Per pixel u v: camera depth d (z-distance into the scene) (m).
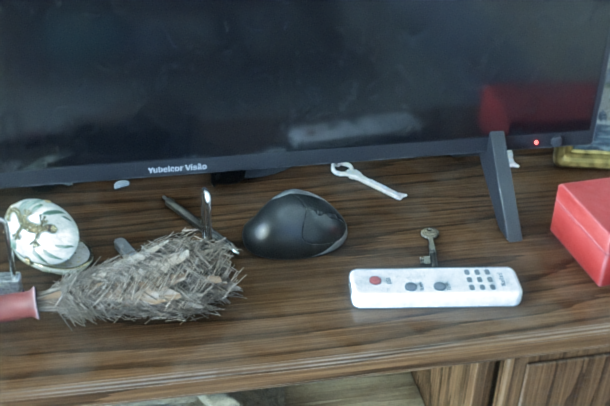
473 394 0.996
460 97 1.051
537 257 1.029
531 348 0.923
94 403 0.853
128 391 0.853
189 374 0.861
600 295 0.974
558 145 1.105
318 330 0.917
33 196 1.106
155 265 0.884
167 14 0.939
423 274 0.969
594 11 1.028
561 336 0.924
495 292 0.947
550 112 1.084
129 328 0.912
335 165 1.179
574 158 1.188
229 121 1.012
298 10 0.963
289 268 1.001
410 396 1.173
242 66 0.983
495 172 1.073
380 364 0.895
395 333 0.916
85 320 0.919
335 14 0.973
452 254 1.030
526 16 1.016
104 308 0.881
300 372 0.880
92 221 1.065
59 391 0.840
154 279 0.870
